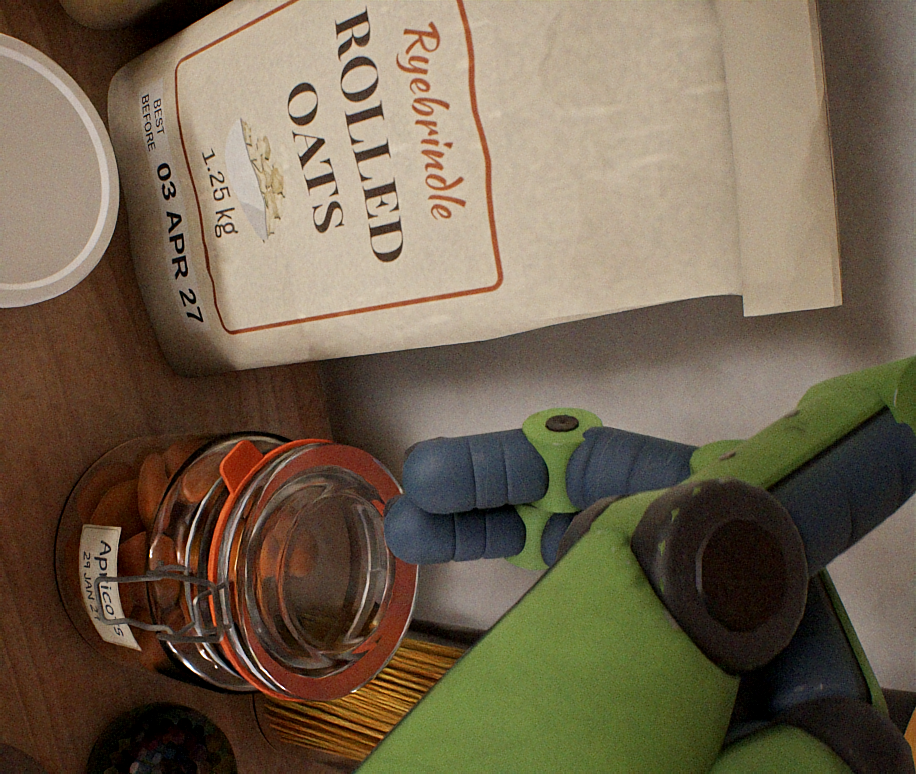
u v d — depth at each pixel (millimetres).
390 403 501
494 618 497
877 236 313
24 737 395
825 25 302
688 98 260
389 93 297
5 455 384
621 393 403
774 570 98
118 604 361
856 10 294
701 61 256
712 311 363
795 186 245
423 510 176
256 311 370
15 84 306
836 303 250
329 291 339
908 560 340
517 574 477
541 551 177
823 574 121
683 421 387
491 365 447
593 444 158
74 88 320
